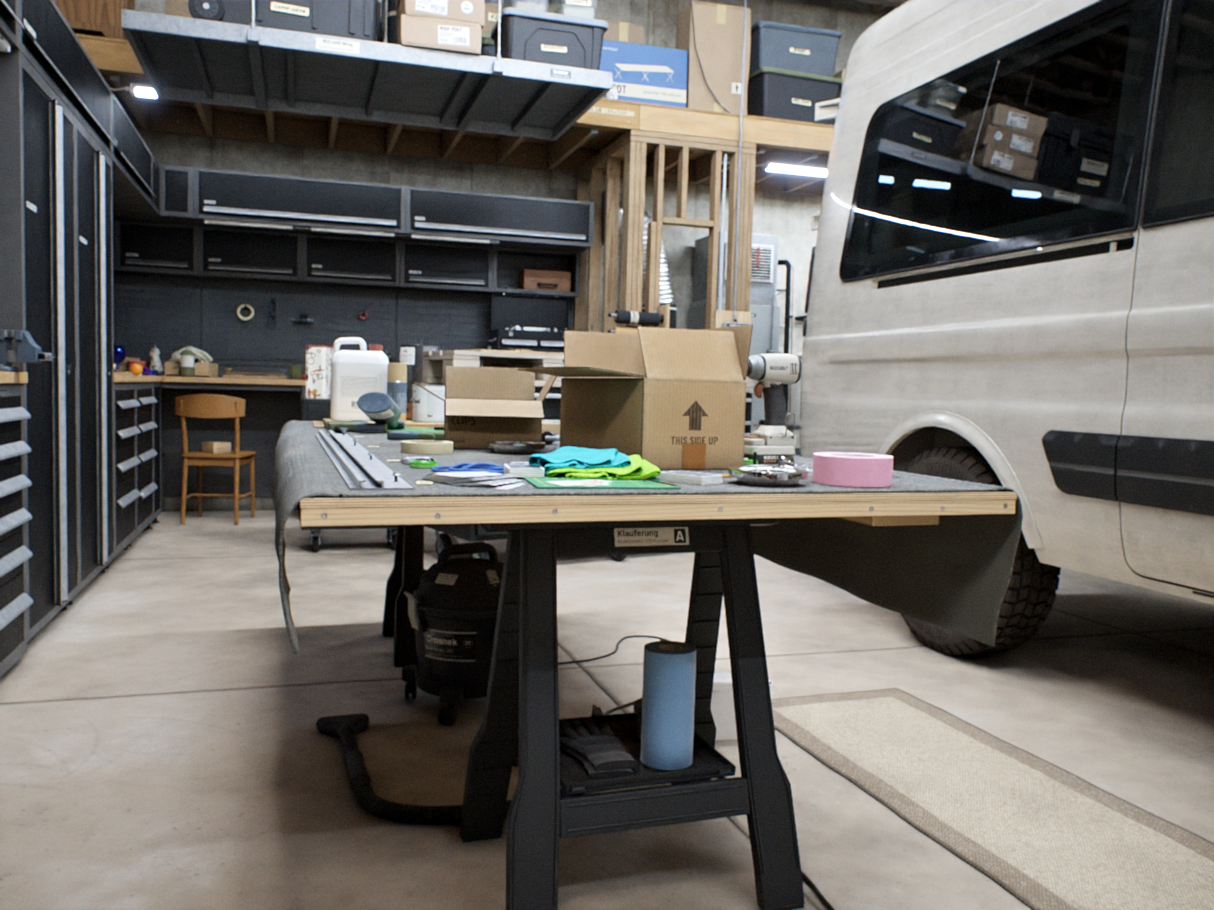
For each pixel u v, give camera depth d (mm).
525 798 1676
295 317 6983
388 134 6949
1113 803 2300
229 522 6432
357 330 7117
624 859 1972
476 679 2759
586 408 2066
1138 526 2749
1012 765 2521
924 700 3060
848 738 2687
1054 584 3326
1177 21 2685
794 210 8180
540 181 7520
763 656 1862
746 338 1895
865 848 2049
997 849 2049
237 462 6322
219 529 6123
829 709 2930
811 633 3878
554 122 6004
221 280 6819
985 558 1750
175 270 6549
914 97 3857
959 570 1815
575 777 1780
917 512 1591
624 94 6436
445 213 6735
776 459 2084
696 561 2005
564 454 1664
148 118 6635
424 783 2320
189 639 3536
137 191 5420
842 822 2171
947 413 3526
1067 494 2995
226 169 6850
